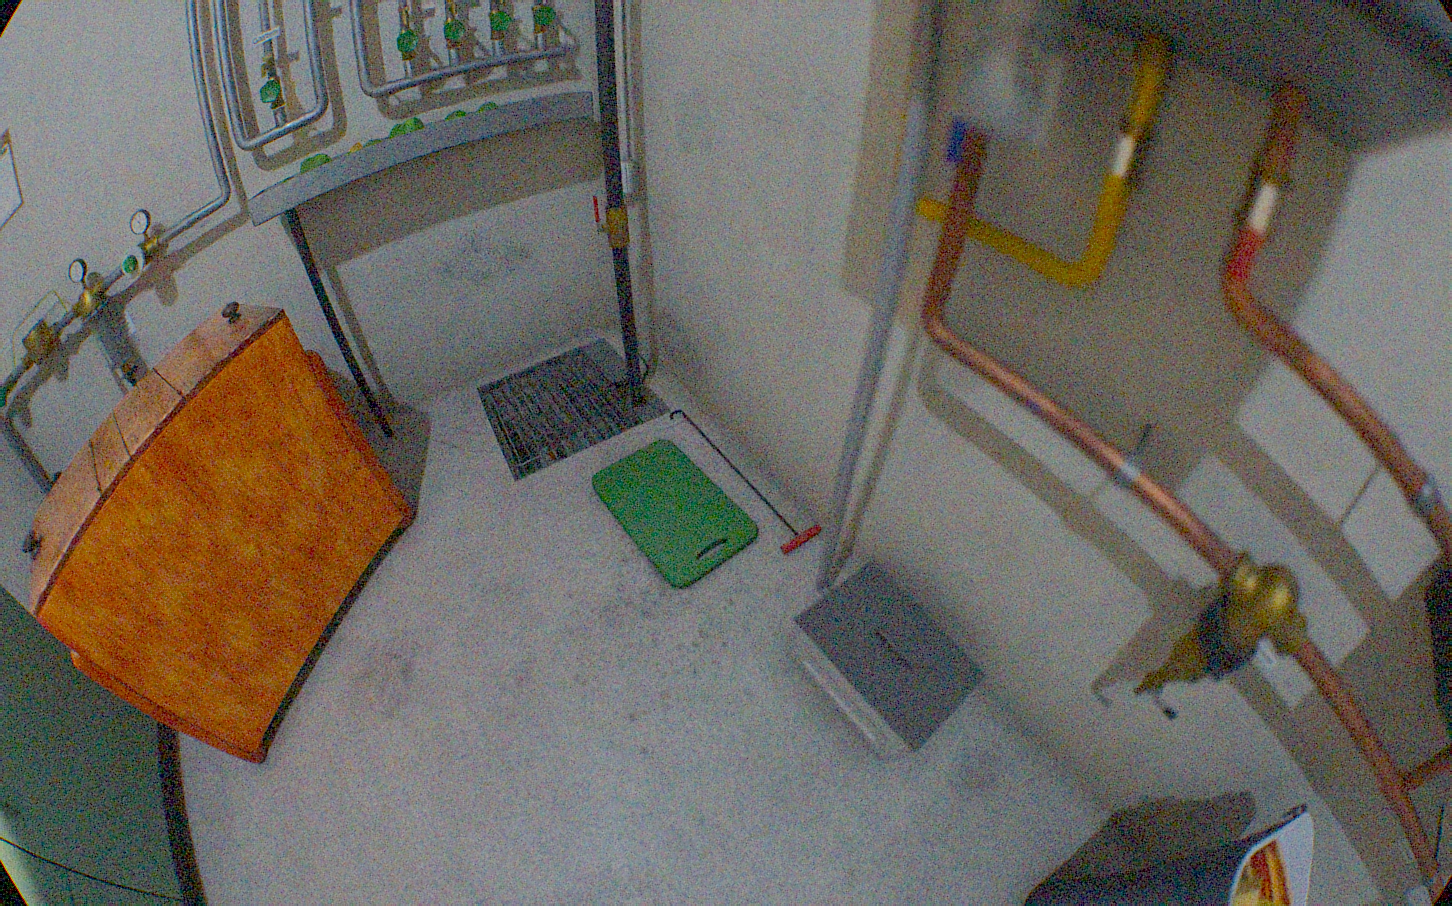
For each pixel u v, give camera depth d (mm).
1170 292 337
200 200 579
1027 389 428
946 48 405
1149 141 247
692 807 676
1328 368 152
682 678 853
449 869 528
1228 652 257
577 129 1208
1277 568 228
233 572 542
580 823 638
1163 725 461
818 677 802
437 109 917
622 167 1105
